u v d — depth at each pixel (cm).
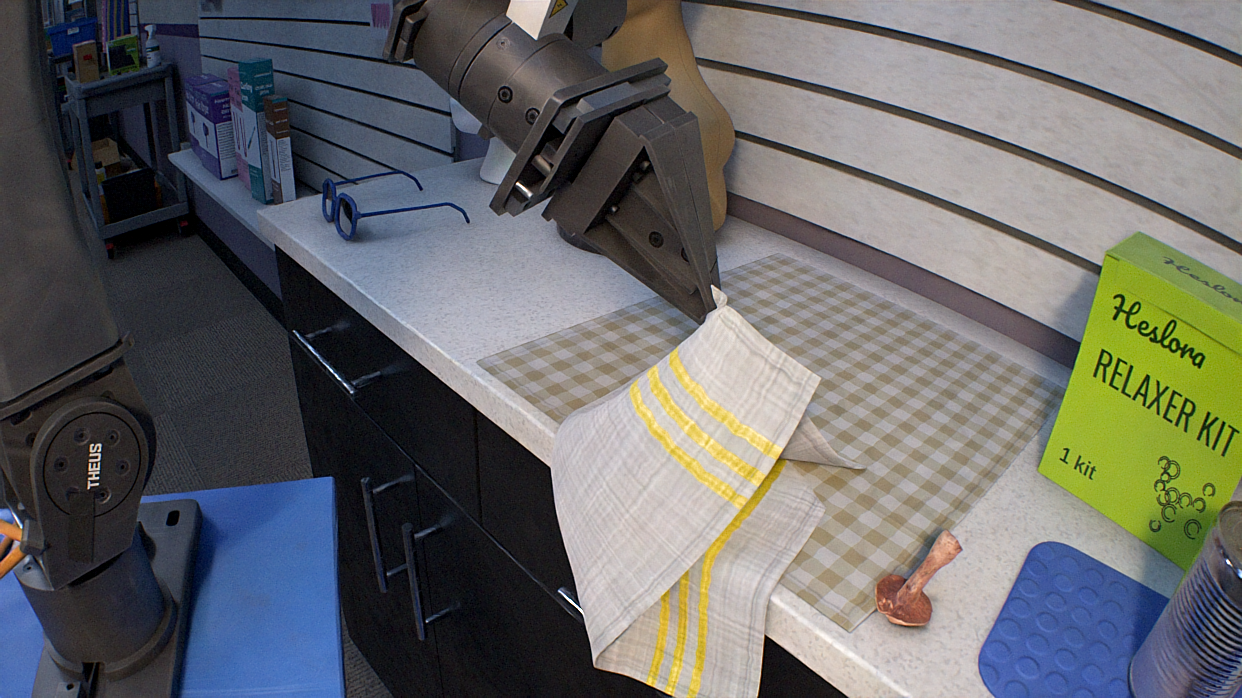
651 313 69.1
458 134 136.8
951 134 63.4
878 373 60.3
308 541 39.4
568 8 34.8
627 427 41.8
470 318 68.5
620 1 41.4
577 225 37.0
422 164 147.3
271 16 191.6
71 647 28.3
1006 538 42.8
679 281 37.0
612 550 44.6
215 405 223.1
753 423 38.1
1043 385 58.6
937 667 34.9
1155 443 39.0
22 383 22.8
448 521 78.4
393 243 84.2
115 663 29.3
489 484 67.9
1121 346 40.1
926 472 49.0
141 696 28.8
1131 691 30.5
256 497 42.3
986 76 58.0
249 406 222.8
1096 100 49.6
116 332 25.7
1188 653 26.4
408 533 77.4
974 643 36.0
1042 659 33.9
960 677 34.1
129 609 29.3
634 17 70.6
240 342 257.0
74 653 28.5
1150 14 41.9
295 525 40.4
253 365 243.4
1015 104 56.6
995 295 65.0
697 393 38.1
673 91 74.0
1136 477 40.8
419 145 148.2
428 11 35.8
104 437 25.7
